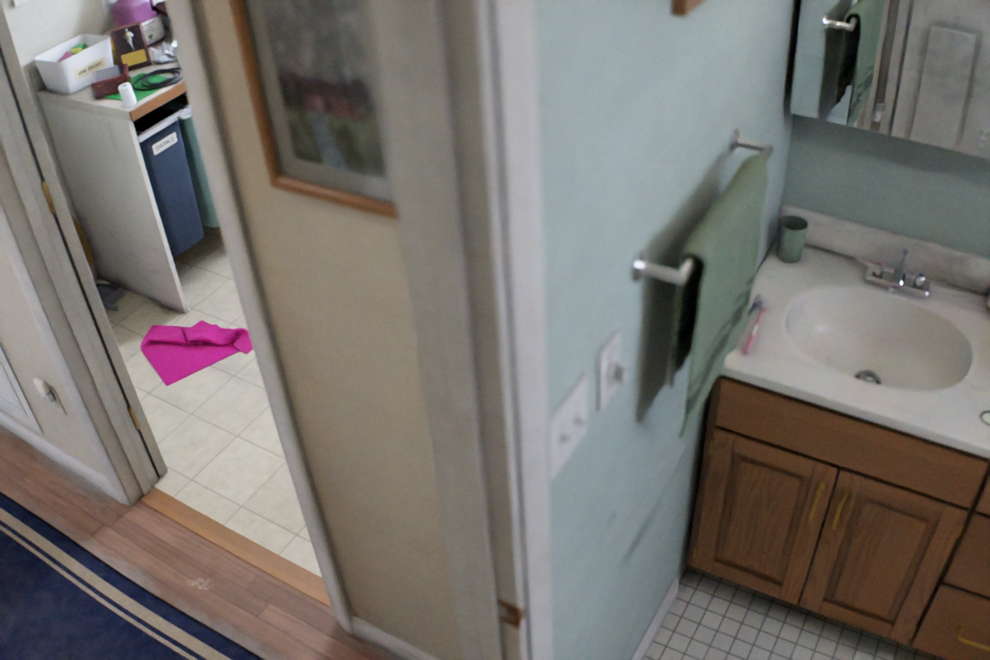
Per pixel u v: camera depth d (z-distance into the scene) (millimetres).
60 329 2360
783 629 2317
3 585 2526
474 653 1490
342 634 2390
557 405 1222
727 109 1563
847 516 1968
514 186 911
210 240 4013
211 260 3882
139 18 3432
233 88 1413
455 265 960
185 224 3516
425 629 2167
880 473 1853
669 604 2369
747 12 1520
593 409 1361
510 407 1083
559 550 1415
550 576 1359
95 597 2492
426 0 785
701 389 1555
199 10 1350
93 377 2498
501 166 891
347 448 1856
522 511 1208
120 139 3138
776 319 2012
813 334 2130
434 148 881
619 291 1314
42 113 3340
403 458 1767
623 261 1293
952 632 1995
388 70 868
